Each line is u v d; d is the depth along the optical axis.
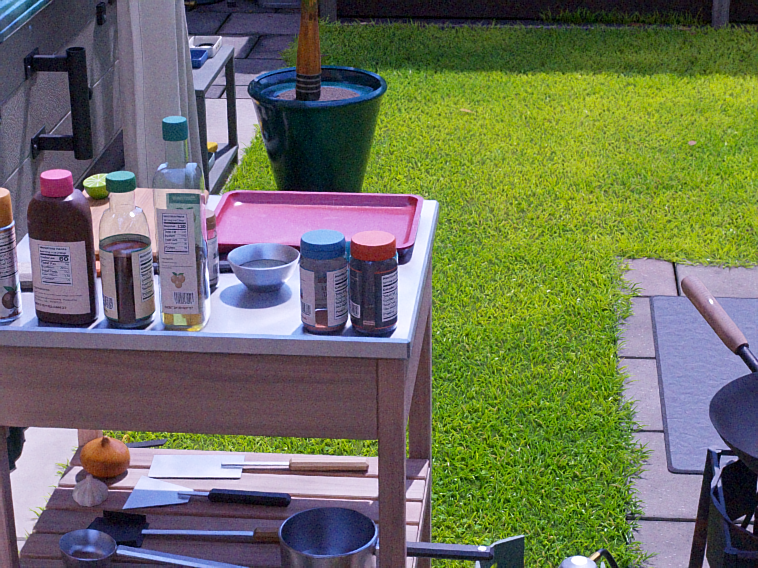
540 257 4.955
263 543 2.611
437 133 6.076
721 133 6.029
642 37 7.290
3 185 4.410
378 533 2.622
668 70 6.764
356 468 2.799
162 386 2.308
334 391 2.285
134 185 2.225
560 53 7.013
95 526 2.645
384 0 7.628
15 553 2.455
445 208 5.329
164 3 4.649
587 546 3.489
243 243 2.496
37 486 3.739
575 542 3.467
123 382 2.312
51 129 4.831
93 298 2.283
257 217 2.644
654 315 4.553
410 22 7.467
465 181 5.593
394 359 2.259
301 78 5.269
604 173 5.634
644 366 4.275
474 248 5.019
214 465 2.821
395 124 6.135
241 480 2.781
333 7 7.535
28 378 2.324
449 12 7.619
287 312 2.317
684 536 3.519
